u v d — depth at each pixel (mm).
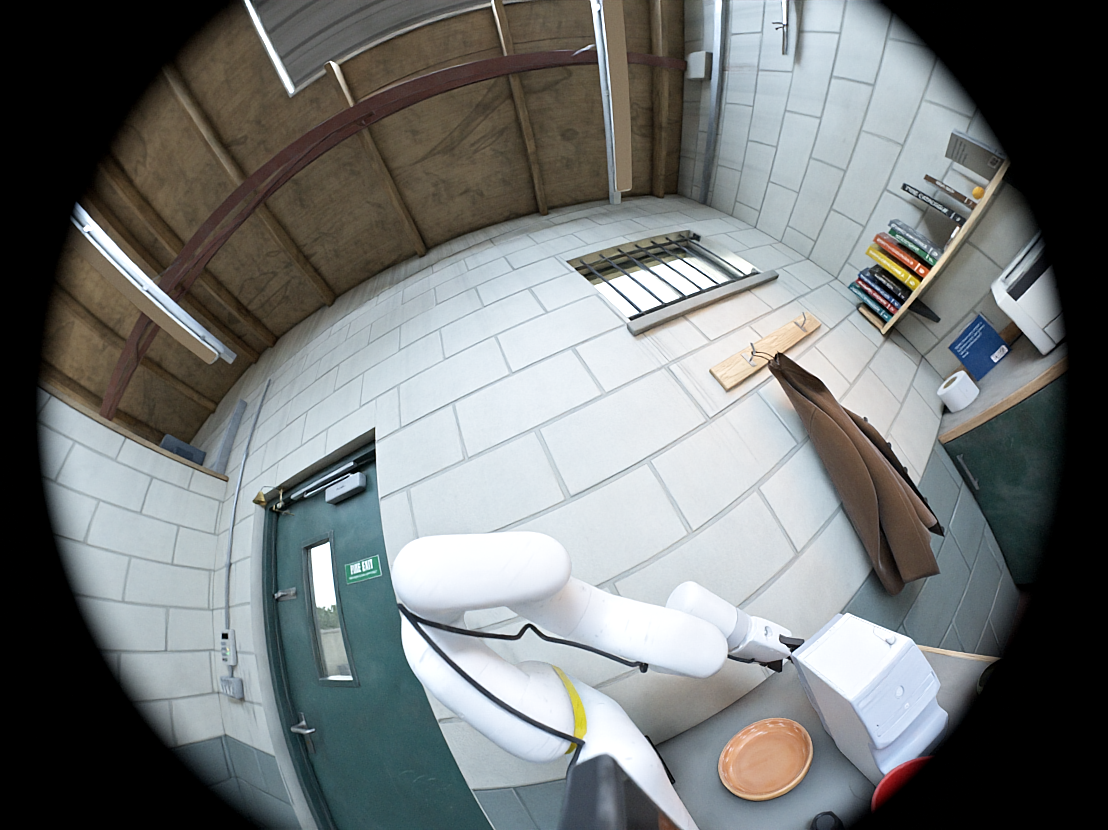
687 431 636
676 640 199
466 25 497
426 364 948
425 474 699
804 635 295
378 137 911
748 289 885
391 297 1376
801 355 684
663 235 1238
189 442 1376
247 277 1166
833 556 365
